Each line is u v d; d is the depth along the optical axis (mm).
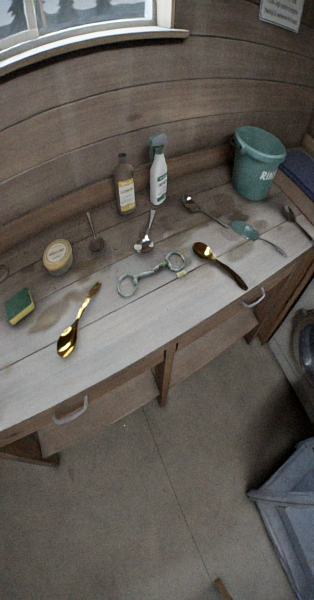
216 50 719
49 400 537
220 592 772
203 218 887
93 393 694
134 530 1023
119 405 1146
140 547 976
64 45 482
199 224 872
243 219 893
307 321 1105
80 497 1096
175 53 674
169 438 1287
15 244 808
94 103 670
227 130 1007
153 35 571
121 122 760
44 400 535
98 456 1221
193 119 890
